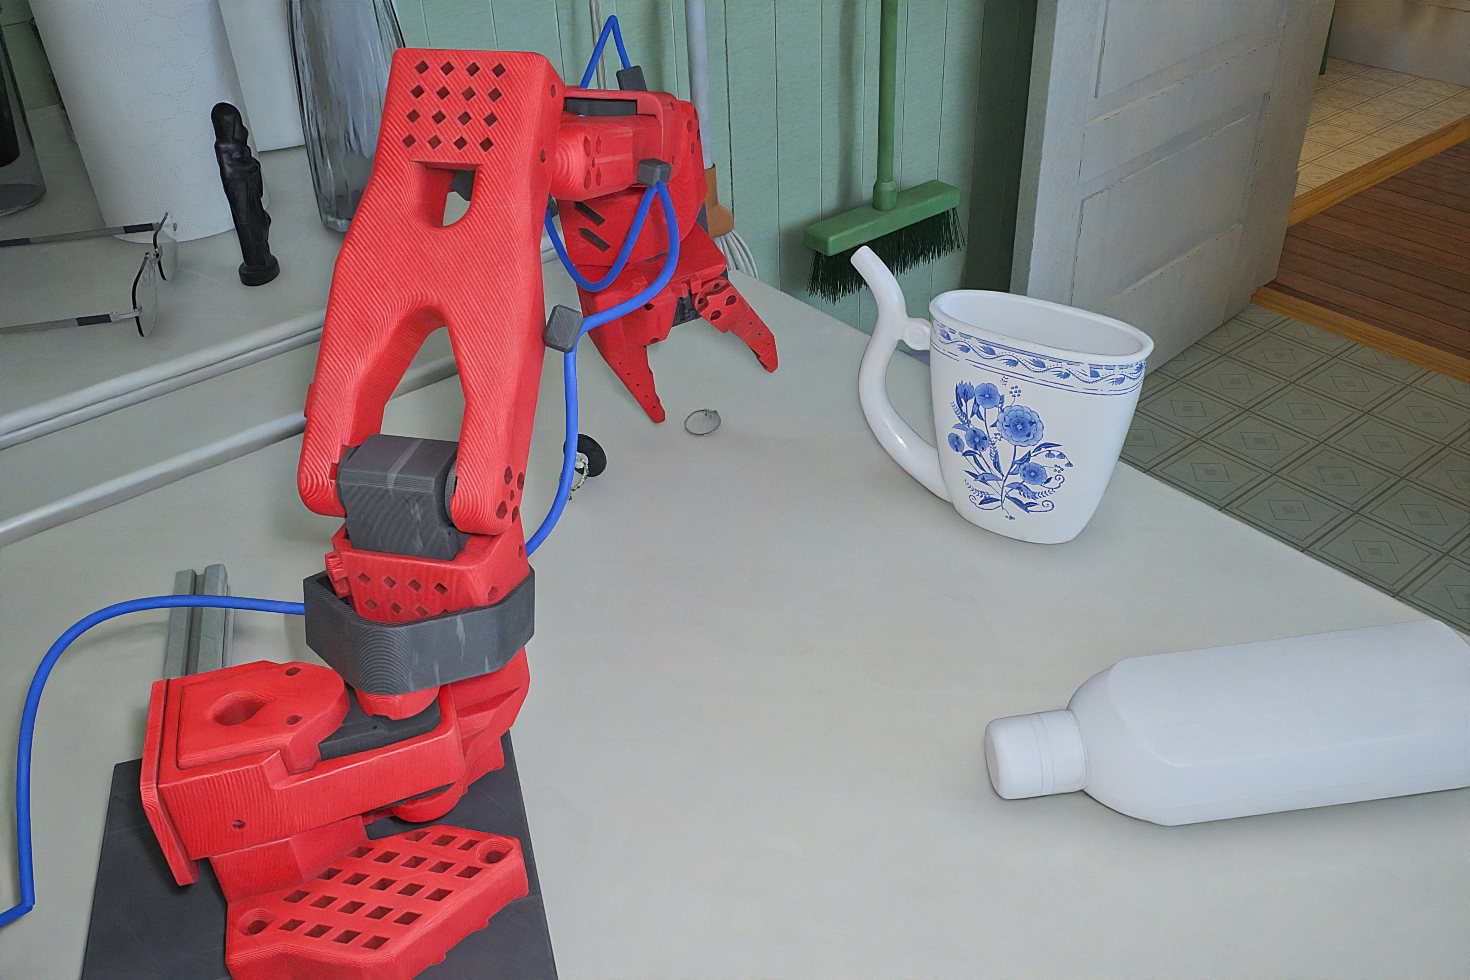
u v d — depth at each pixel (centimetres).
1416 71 387.9
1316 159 336.3
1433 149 337.8
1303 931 40.4
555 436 66.2
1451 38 376.5
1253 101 233.9
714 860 43.5
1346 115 362.7
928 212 187.1
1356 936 40.1
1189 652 45.7
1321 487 215.4
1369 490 214.2
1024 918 41.2
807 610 54.1
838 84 178.3
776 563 56.8
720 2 159.8
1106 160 203.1
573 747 48.1
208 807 35.3
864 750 47.4
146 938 38.7
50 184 95.5
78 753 48.8
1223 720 42.5
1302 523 207.4
